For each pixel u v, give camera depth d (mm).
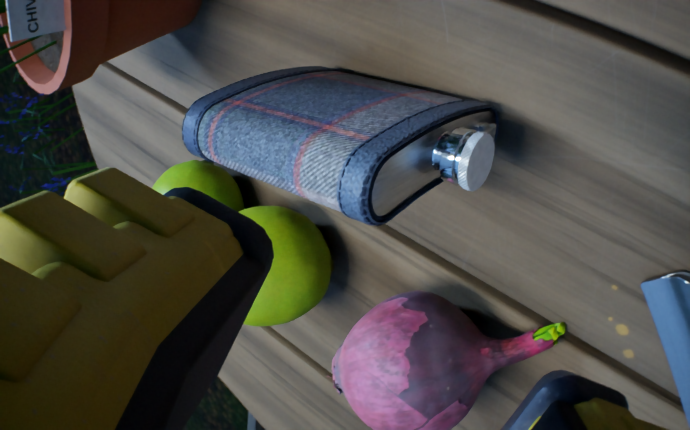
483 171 205
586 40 206
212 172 348
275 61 316
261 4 307
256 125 208
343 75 262
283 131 201
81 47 270
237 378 479
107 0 267
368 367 248
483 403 306
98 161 508
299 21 294
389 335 248
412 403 241
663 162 203
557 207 239
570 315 252
